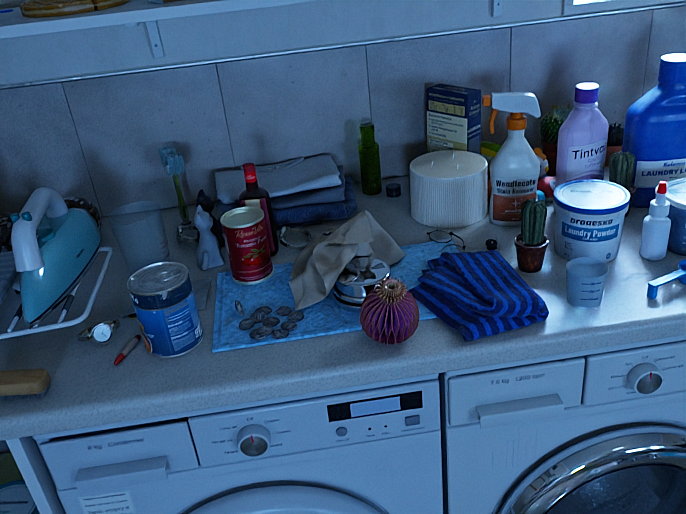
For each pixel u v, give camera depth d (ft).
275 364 3.062
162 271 3.194
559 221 3.566
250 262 3.613
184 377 3.041
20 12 3.772
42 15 3.477
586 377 3.342
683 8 4.516
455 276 3.409
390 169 4.819
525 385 3.306
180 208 4.739
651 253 3.503
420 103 4.610
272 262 3.914
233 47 4.311
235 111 4.479
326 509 3.390
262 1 3.427
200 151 4.582
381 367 3.011
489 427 3.296
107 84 4.294
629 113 3.913
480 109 4.281
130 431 3.147
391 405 3.257
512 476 3.630
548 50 4.541
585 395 3.396
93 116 4.381
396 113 4.624
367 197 4.599
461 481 3.600
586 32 4.514
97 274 3.989
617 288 3.339
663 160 3.900
